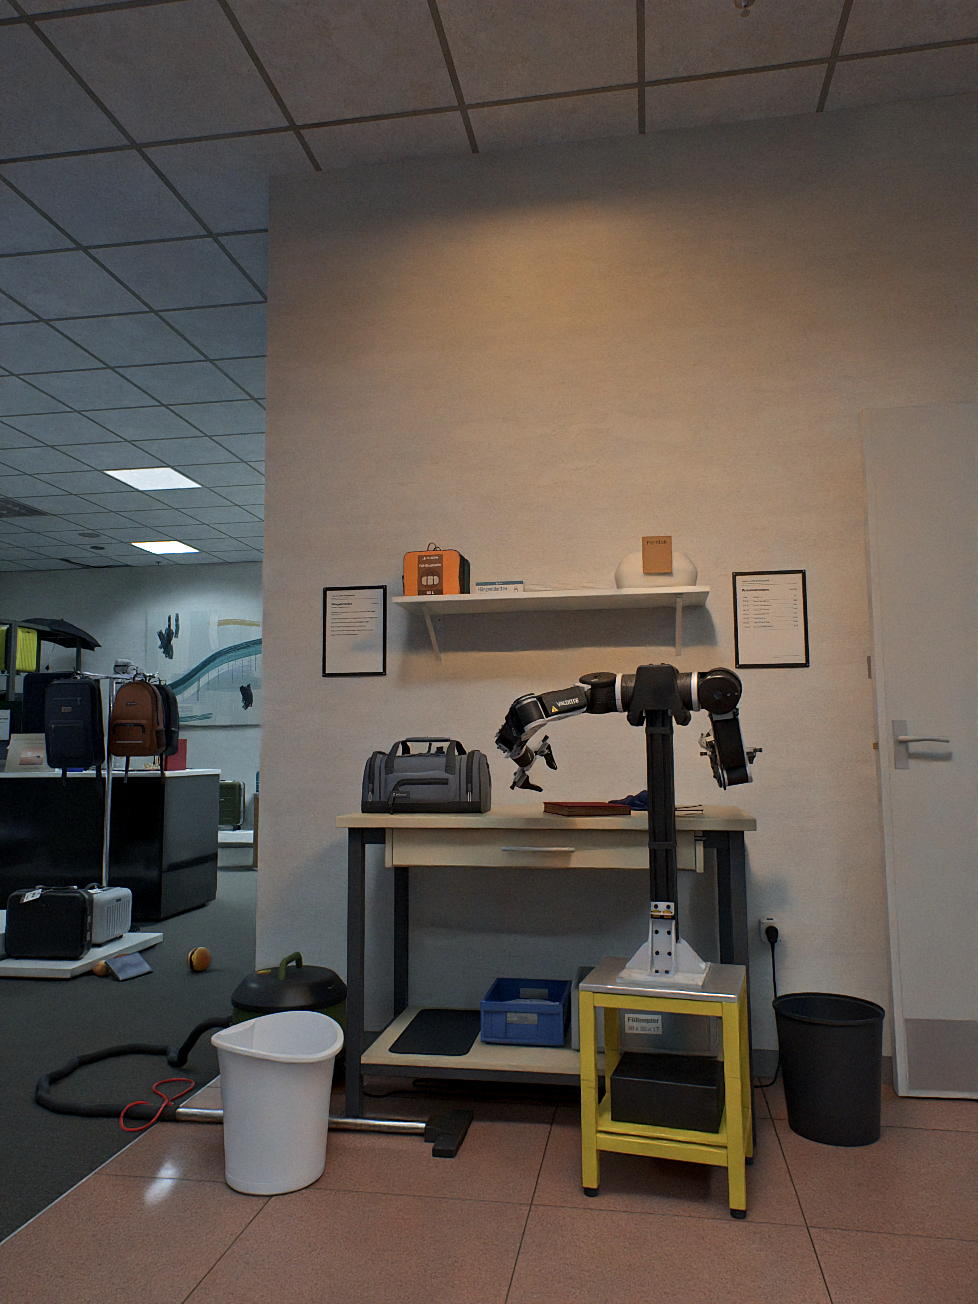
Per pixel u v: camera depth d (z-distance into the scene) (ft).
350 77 10.157
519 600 9.948
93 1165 7.849
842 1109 8.112
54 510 28.202
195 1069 10.148
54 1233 6.769
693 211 10.902
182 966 14.970
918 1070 9.191
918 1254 6.413
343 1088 9.538
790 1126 8.473
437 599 9.932
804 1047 8.256
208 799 20.830
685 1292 5.967
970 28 9.579
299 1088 7.351
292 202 11.783
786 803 10.071
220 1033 7.756
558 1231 6.711
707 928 10.078
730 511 10.483
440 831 8.777
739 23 9.459
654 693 7.812
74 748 16.956
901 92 10.479
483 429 11.065
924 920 9.328
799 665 10.163
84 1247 6.573
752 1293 5.957
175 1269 6.279
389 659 10.976
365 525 11.193
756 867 10.057
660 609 10.504
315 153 11.429
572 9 9.257
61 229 13.063
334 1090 9.486
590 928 10.283
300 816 10.966
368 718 10.947
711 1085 7.235
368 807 9.209
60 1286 6.107
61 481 25.184
